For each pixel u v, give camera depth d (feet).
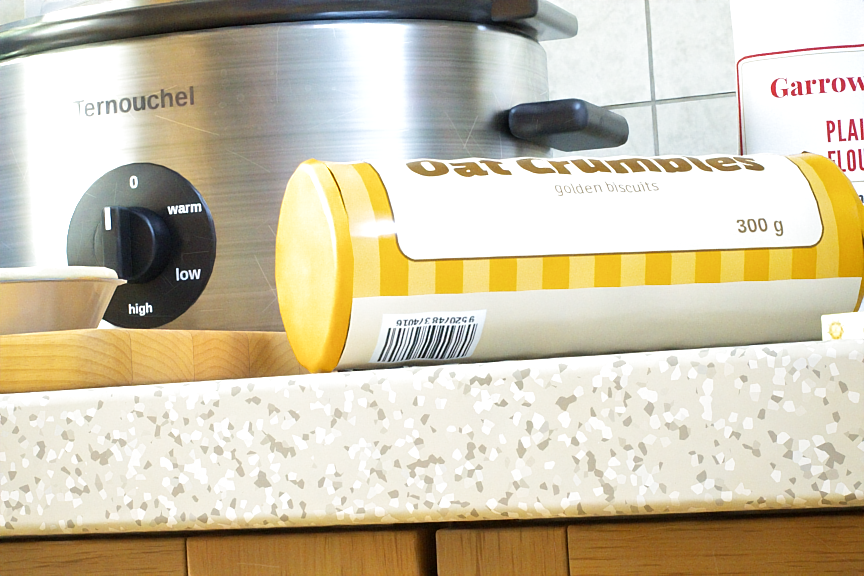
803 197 2.304
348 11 2.933
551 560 1.798
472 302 2.160
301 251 2.207
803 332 2.340
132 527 1.836
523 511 1.696
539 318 2.198
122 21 2.970
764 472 1.619
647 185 2.252
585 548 1.787
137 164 2.944
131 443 1.834
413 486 1.731
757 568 1.730
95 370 2.044
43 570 1.993
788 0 3.177
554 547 1.797
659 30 3.740
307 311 2.183
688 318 2.266
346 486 1.754
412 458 1.732
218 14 2.932
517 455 1.696
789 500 1.612
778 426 1.615
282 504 1.776
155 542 1.947
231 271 2.905
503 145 3.026
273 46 2.911
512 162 2.249
